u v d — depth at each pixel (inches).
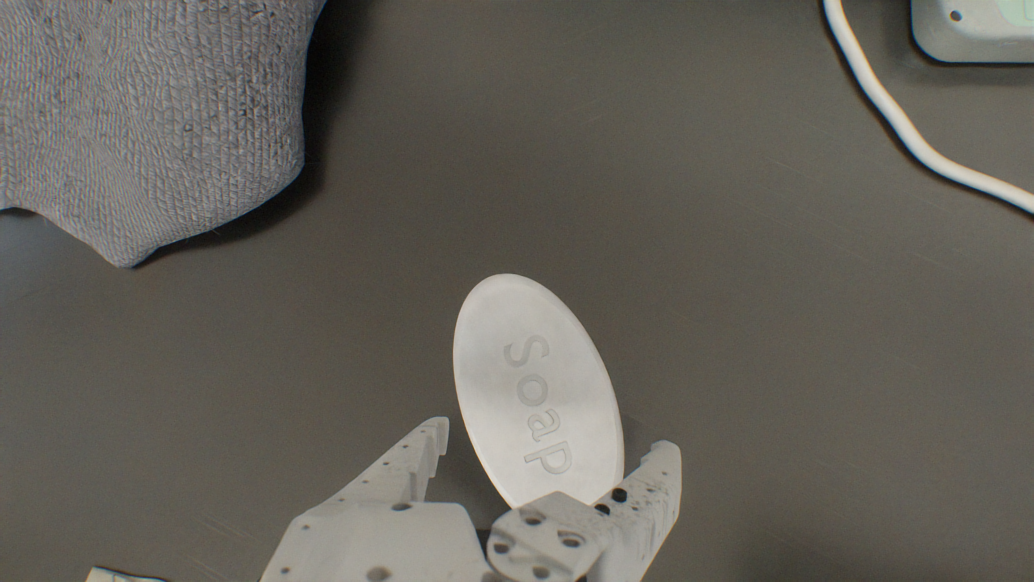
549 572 4.88
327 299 10.33
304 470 10.01
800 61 10.39
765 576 9.45
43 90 10.10
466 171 10.47
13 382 10.45
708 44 10.52
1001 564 9.29
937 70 10.25
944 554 9.35
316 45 10.89
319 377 10.18
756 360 9.84
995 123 10.10
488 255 10.28
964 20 9.40
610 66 10.56
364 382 10.13
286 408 10.15
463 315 8.93
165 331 10.41
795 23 10.48
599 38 10.63
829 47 10.40
